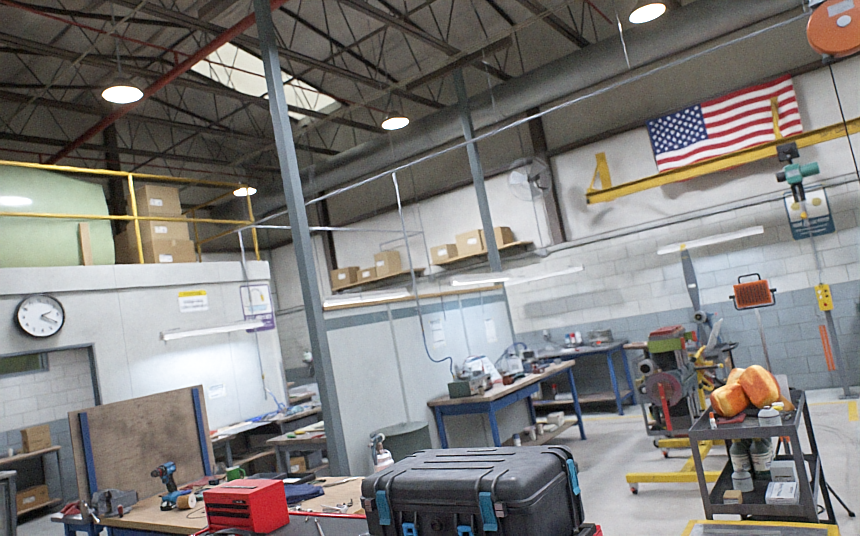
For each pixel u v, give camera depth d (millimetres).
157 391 6134
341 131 11337
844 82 6842
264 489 2096
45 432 8179
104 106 10258
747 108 7282
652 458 5546
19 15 6780
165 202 7278
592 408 8451
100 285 5863
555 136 8890
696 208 7814
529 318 9059
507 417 6745
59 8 6923
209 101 10521
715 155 7467
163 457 3776
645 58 6979
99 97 9880
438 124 8485
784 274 7129
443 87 9992
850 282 6748
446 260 9528
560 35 8797
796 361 7082
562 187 8851
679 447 5732
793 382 7105
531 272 9014
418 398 5519
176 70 6242
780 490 2743
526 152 9165
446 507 1504
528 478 1430
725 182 7605
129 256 7247
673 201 7974
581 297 8582
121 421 3610
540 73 7582
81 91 9537
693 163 6960
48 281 5473
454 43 9458
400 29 6510
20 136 7399
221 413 6681
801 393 3240
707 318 7423
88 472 3377
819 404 6271
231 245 12022
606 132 8304
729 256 7472
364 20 8702
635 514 4266
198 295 6751
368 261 11061
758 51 7331
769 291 3683
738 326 7437
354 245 11246
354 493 2862
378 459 2835
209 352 6718
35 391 8505
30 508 7757
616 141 8379
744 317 7395
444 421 5771
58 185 6375
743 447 3156
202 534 2197
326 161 9807
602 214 8523
